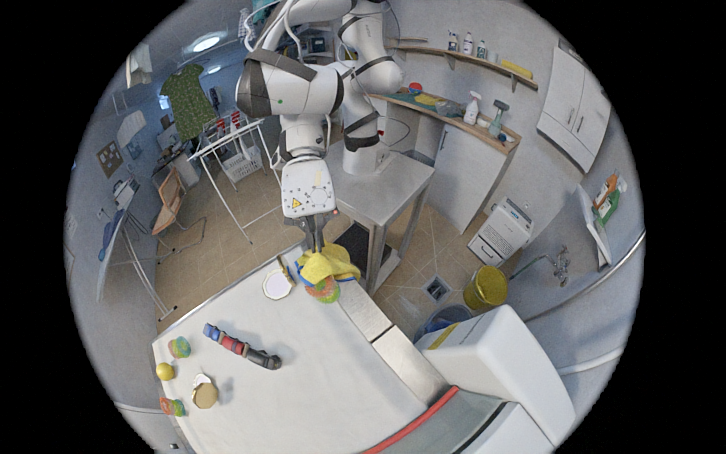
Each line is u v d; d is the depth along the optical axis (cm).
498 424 7.4
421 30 79.4
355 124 46.1
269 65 15.1
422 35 84.1
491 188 102.4
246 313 34.1
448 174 123.3
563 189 70.0
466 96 105.4
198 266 133.0
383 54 28.2
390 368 27.8
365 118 44.2
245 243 147.2
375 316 34.2
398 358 29.0
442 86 116.7
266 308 35.1
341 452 16.8
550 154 68.8
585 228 35.3
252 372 26.5
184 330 29.3
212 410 18.3
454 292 116.4
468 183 111.7
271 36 12.0
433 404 22.4
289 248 44.4
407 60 120.4
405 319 108.5
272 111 21.2
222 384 23.4
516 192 117.0
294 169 29.5
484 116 103.7
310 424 20.8
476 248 126.8
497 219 98.0
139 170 108.8
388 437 18.8
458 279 122.0
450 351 19.1
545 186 86.4
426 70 115.4
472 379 16.1
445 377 24.7
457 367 18.6
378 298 117.9
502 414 8.5
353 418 21.9
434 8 46.9
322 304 35.7
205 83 287.6
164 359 22.3
